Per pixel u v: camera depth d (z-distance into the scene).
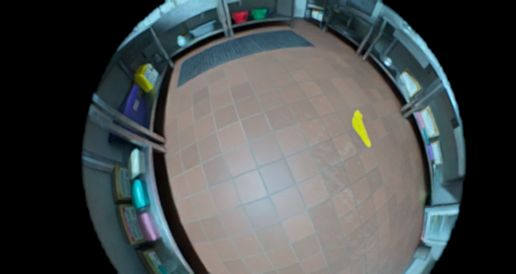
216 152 0.682
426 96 0.426
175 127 0.714
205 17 0.619
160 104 0.766
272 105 0.738
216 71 0.811
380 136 0.719
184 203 0.622
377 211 0.618
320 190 0.650
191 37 0.774
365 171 0.669
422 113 0.544
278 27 1.023
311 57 0.855
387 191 0.643
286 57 0.842
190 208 0.619
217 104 0.741
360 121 0.728
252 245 0.590
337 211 0.627
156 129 0.716
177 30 0.558
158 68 0.656
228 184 0.651
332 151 0.689
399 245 0.529
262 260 0.571
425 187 0.631
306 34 0.985
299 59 0.841
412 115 0.811
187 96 0.765
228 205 0.631
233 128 0.708
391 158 0.689
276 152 0.684
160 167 0.659
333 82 0.795
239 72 0.800
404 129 0.751
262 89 0.762
